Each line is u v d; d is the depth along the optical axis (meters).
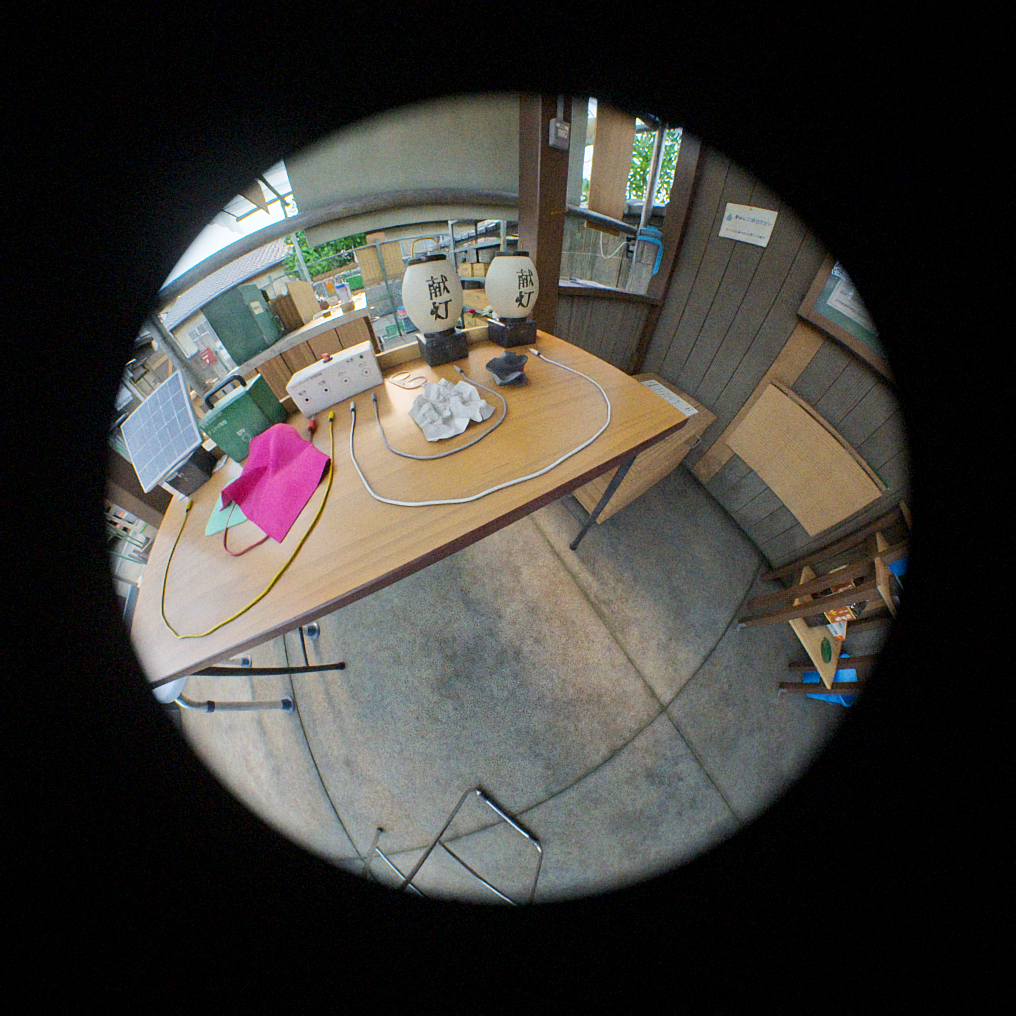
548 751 0.505
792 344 0.377
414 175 0.273
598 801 0.369
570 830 0.306
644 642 0.707
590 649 0.713
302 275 1.440
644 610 0.781
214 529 0.206
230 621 0.140
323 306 0.917
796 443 0.484
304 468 0.263
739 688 0.518
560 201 0.320
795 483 0.529
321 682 0.586
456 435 0.303
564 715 0.580
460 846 0.268
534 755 0.498
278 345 0.453
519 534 0.993
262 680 0.523
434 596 0.835
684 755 0.417
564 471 0.264
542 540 0.975
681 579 0.840
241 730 0.350
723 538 0.939
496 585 0.866
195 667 0.097
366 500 0.242
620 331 0.866
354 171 0.194
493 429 0.308
